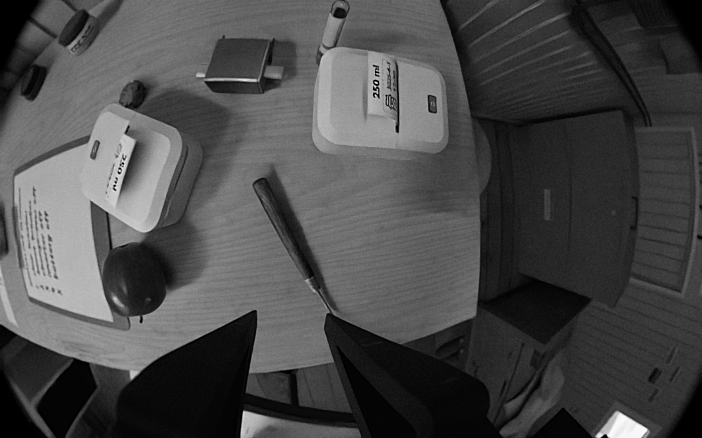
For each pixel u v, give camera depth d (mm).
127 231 165
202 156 177
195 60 163
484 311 1293
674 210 422
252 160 193
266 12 172
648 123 517
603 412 664
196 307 192
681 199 354
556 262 1153
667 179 458
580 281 961
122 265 121
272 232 205
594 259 865
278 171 200
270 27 177
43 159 103
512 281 1499
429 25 217
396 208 231
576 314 932
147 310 134
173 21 144
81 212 139
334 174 212
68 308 133
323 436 301
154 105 158
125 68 137
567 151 975
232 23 165
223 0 156
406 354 68
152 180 128
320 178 210
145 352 177
